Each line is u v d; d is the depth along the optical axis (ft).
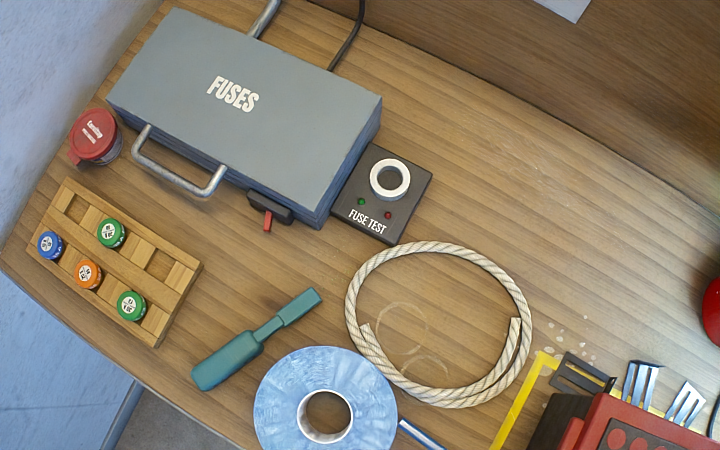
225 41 2.062
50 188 2.195
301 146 1.943
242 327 2.048
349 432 1.728
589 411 1.514
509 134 2.247
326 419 1.960
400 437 1.942
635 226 2.145
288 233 2.141
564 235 2.136
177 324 2.049
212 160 1.976
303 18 2.397
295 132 1.957
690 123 1.763
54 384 3.183
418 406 1.972
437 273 2.100
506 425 1.941
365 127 1.988
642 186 2.190
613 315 2.050
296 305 1.995
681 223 2.147
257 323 2.052
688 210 2.162
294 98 1.992
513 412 1.953
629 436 1.426
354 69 2.325
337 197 2.109
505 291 2.081
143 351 2.020
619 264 2.104
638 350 2.011
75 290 2.014
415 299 2.075
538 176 2.200
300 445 1.717
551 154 2.225
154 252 2.068
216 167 2.055
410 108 2.276
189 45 2.060
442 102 2.284
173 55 2.050
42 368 2.965
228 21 2.399
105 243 1.990
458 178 2.197
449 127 2.254
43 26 1.850
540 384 1.986
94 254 2.052
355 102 1.987
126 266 2.040
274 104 1.987
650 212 2.160
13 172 2.088
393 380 1.922
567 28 1.732
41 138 2.182
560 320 2.049
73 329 2.039
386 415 1.743
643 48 1.593
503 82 2.250
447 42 2.200
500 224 2.149
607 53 1.724
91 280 1.950
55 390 3.223
